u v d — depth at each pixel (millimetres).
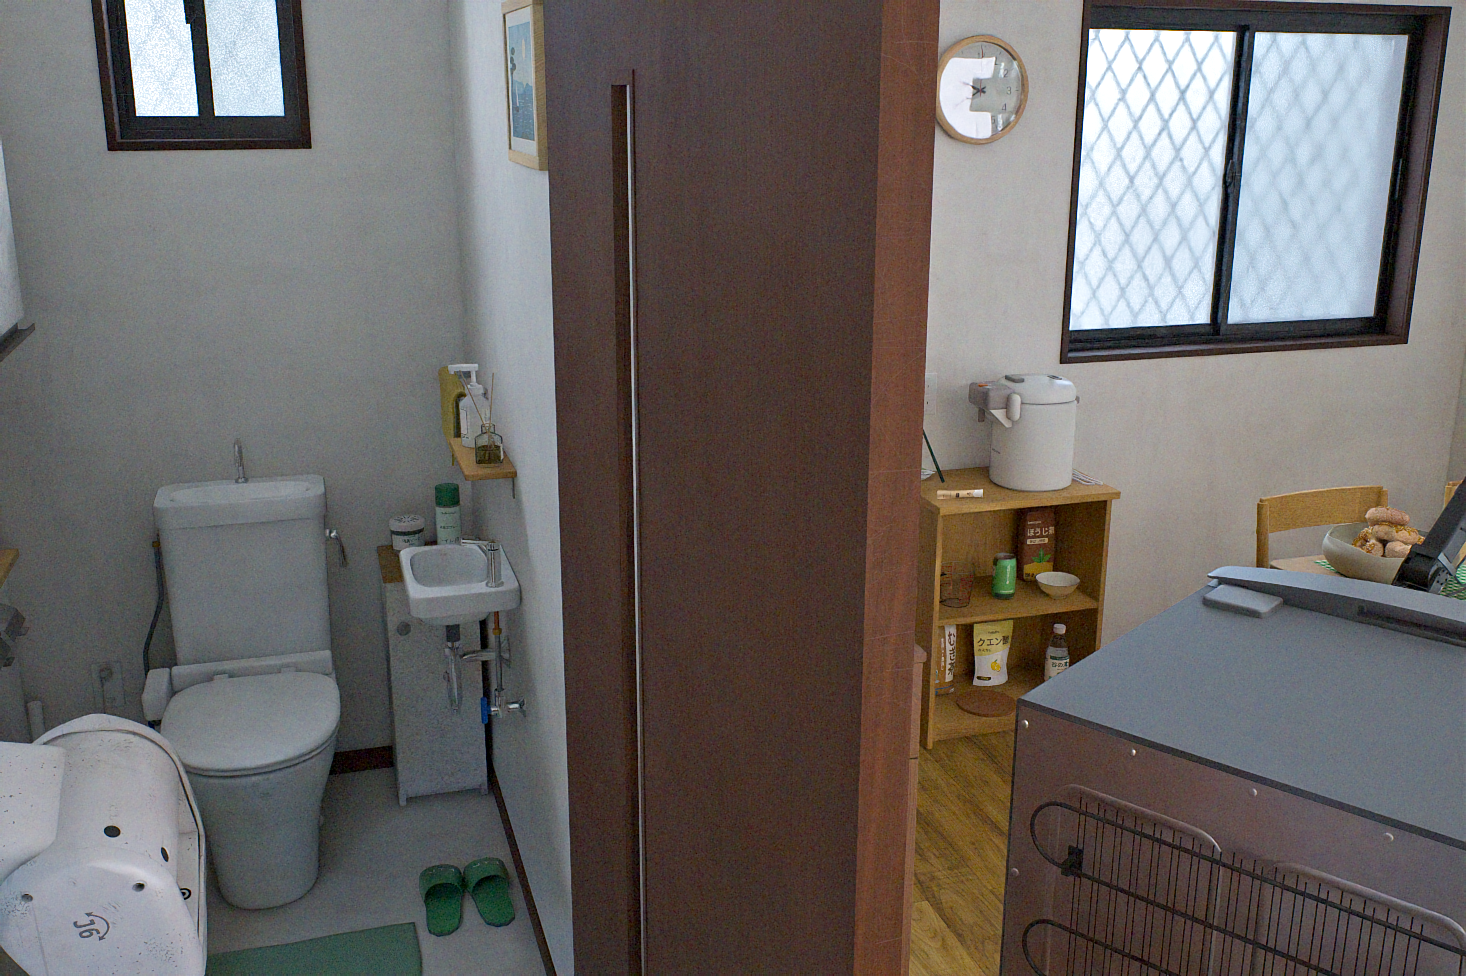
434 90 3299
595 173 1465
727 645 1113
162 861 877
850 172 791
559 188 1672
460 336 3467
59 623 3360
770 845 1042
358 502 3499
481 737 3494
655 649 1364
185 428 3330
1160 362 4090
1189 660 1526
